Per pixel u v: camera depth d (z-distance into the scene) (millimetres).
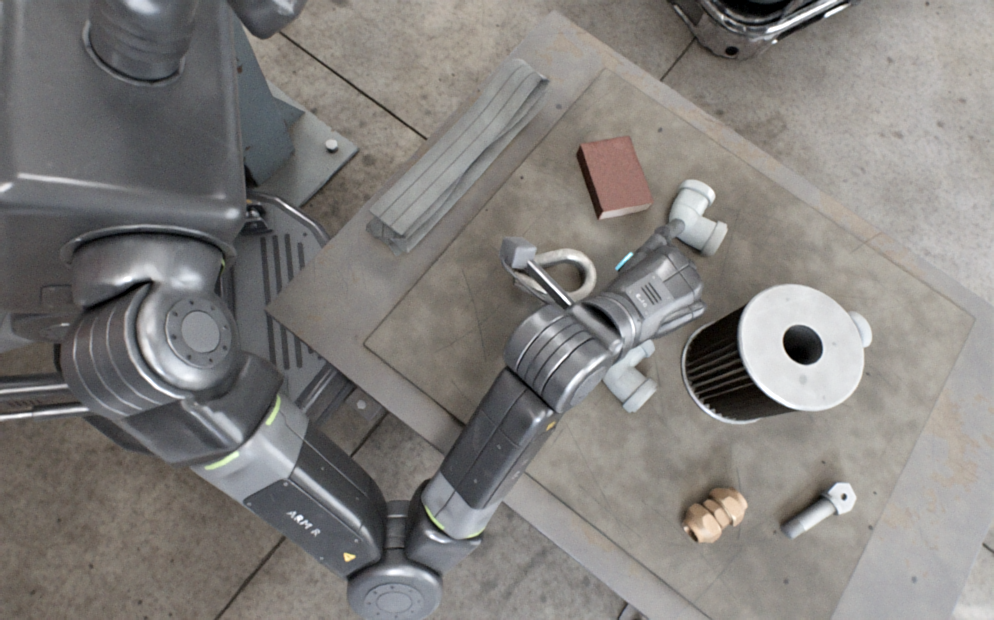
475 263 727
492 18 1610
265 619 1129
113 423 976
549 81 760
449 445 666
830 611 643
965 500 703
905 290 772
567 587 1196
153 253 437
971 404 741
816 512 654
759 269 761
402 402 675
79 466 1178
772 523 666
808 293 592
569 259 720
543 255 715
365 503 559
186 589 1131
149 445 468
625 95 823
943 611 662
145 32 406
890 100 1654
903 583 668
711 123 833
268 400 493
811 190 815
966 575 677
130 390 422
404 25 1575
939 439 723
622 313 514
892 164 1589
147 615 1112
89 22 441
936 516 694
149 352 411
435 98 1516
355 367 682
